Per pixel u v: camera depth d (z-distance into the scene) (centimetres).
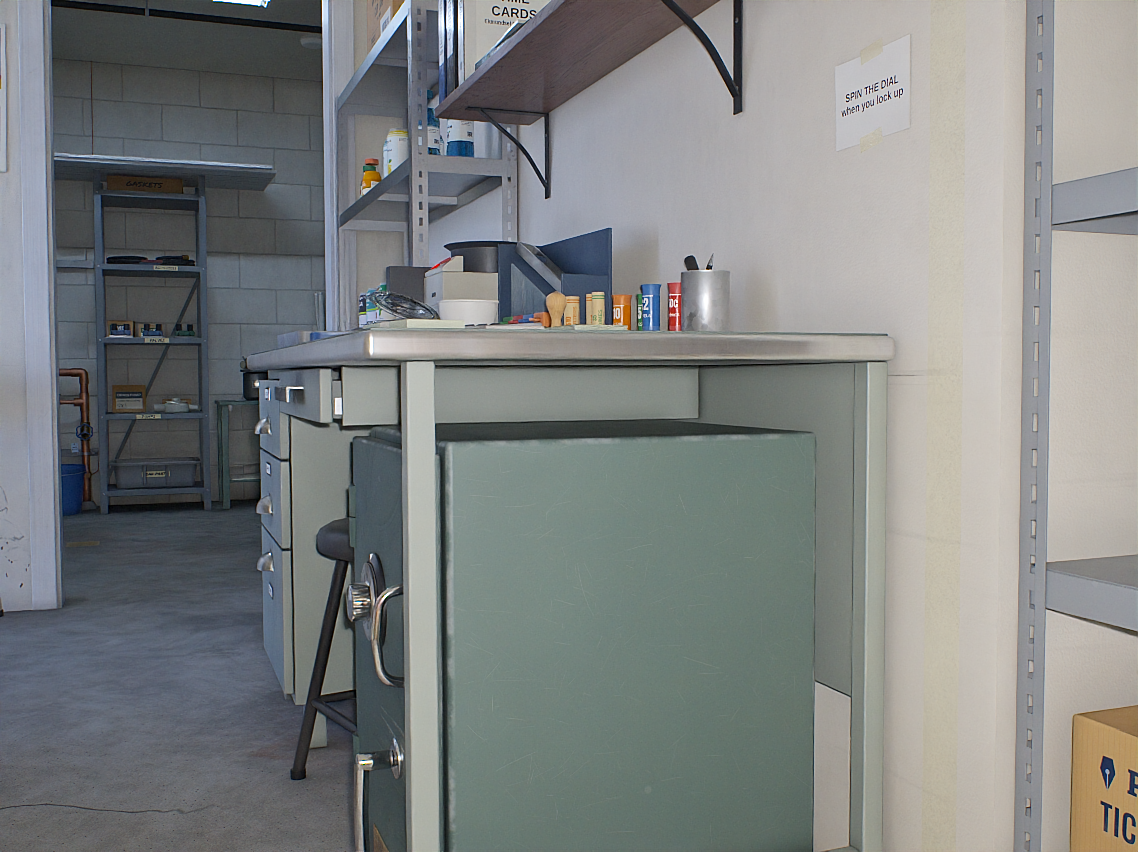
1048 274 114.8
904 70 131.6
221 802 183.4
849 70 141.9
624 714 127.1
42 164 330.8
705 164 179.2
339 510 208.9
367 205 313.1
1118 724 115.8
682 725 129.9
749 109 165.9
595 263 201.8
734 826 133.0
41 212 331.2
